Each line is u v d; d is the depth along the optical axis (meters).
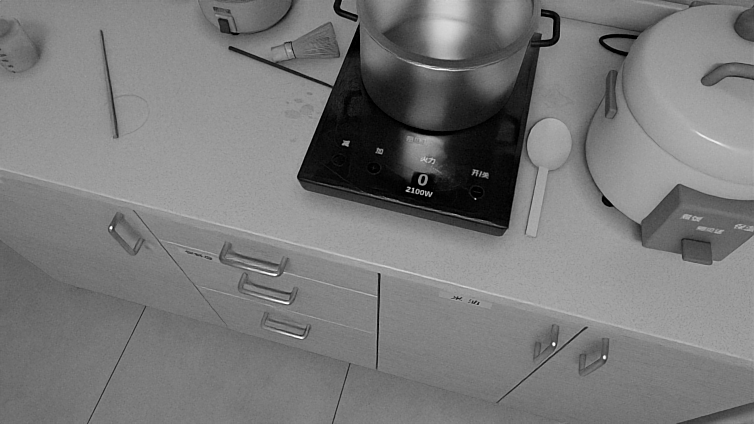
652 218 0.691
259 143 0.824
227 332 1.494
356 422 1.384
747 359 0.673
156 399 1.409
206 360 1.457
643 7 0.898
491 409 1.400
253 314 1.206
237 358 1.460
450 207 0.706
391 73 0.695
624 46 0.925
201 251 0.927
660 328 0.690
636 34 0.938
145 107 0.857
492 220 0.697
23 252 1.286
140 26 0.942
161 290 1.243
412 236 0.750
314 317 1.097
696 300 0.708
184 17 0.953
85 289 1.552
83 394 1.414
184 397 1.411
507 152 0.748
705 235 0.656
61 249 1.167
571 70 0.898
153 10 0.961
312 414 1.393
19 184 0.882
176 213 0.767
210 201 0.775
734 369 0.748
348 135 0.761
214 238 0.854
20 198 0.943
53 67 0.896
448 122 0.741
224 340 1.483
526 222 0.762
